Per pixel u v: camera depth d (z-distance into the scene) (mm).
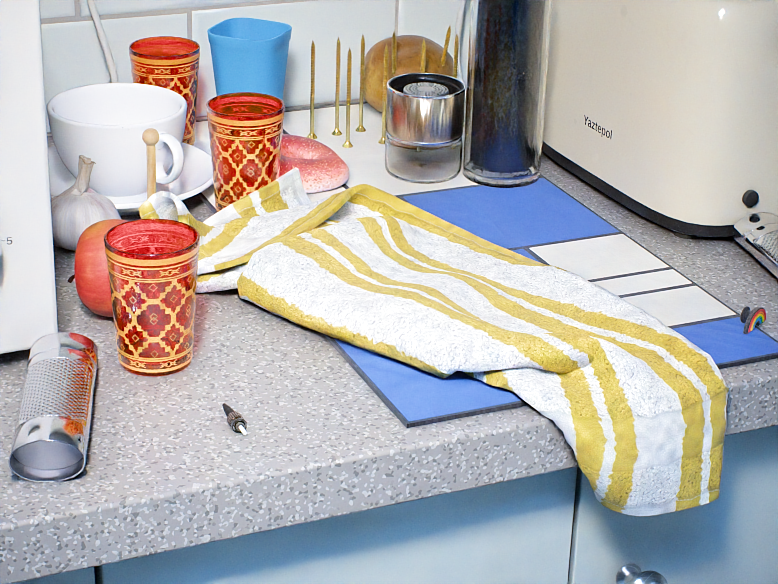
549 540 1167
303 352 1148
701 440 1106
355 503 1037
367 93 1553
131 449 1024
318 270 1184
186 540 997
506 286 1231
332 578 1104
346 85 1622
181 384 1101
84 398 1034
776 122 1313
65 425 994
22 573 961
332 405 1081
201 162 1419
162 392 1090
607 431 1069
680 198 1332
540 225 1355
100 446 1026
